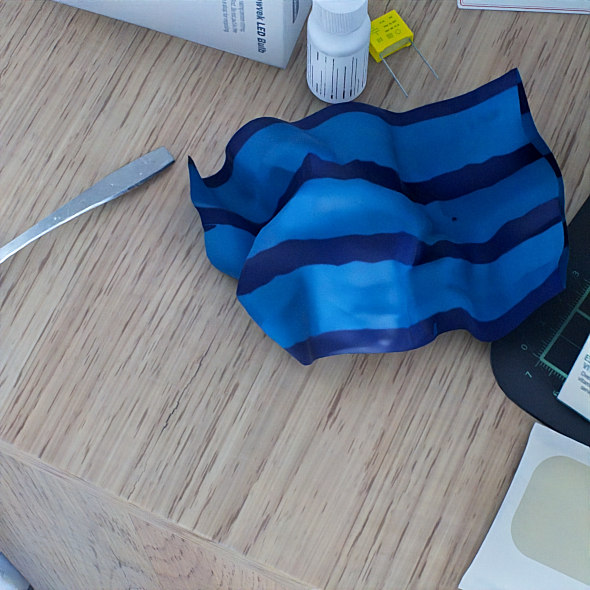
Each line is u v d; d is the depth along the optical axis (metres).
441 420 0.570
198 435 0.569
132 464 0.564
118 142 0.615
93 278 0.592
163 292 0.590
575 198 0.604
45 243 0.598
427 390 0.575
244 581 0.676
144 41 0.632
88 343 0.582
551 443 0.563
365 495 0.560
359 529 0.555
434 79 0.625
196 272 0.593
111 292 0.590
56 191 0.607
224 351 0.581
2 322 0.586
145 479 0.562
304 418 0.571
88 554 0.833
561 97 0.621
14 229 0.600
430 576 0.548
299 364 0.579
